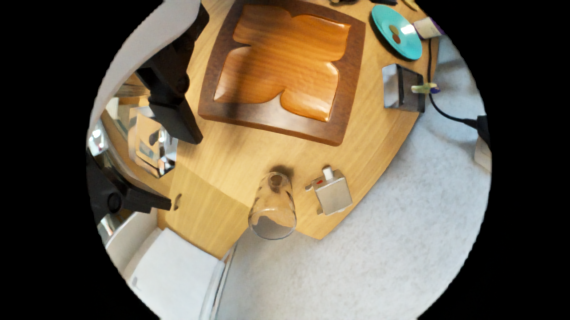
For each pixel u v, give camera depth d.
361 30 0.113
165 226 1.254
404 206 0.148
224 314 0.335
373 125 0.177
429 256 0.074
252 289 0.342
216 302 0.472
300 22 0.115
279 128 0.154
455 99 0.099
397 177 0.186
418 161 0.158
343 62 0.130
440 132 0.130
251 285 0.366
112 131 0.808
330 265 0.198
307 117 0.151
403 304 0.055
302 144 0.183
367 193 0.231
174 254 1.041
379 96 0.163
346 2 0.109
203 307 0.721
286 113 0.149
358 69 0.133
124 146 0.900
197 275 1.025
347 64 0.131
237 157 0.185
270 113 0.148
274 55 0.131
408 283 0.074
